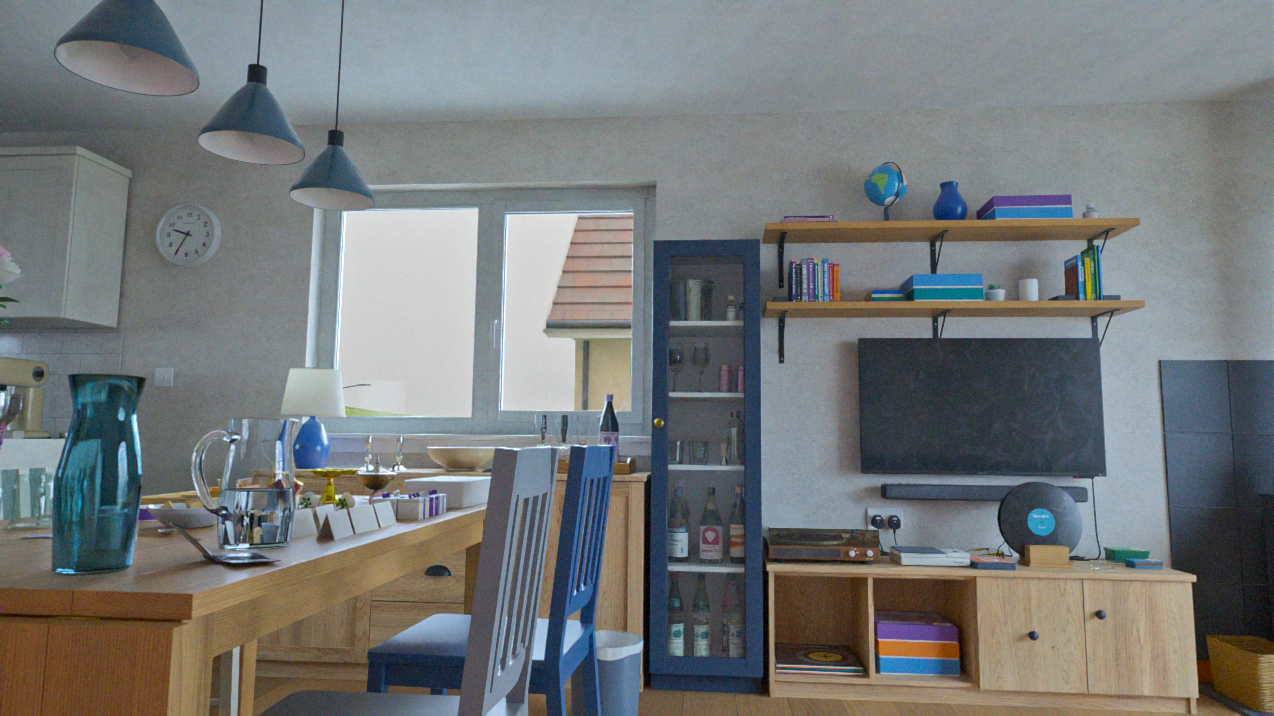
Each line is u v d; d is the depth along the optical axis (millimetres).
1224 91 3402
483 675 1136
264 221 3839
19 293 3539
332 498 2258
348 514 1570
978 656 2940
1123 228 3289
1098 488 3366
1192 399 3360
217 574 1078
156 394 3791
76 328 3857
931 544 3401
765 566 3093
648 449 3542
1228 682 3019
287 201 3840
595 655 2145
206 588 978
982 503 3401
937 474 3363
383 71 3301
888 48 3063
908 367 3418
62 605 959
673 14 2836
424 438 3620
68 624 924
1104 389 3407
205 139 1869
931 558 3026
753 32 2954
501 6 2796
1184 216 3456
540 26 2928
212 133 1879
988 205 3361
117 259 3830
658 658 3045
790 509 3470
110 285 3785
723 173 3661
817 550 3054
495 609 1146
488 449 3312
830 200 3603
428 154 3801
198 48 3123
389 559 1700
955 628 3040
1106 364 3418
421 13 2848
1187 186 3469
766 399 3531
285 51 3139
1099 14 2805
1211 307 3405
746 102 3564
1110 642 2900
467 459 3268
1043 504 3136
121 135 3958
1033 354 3377
